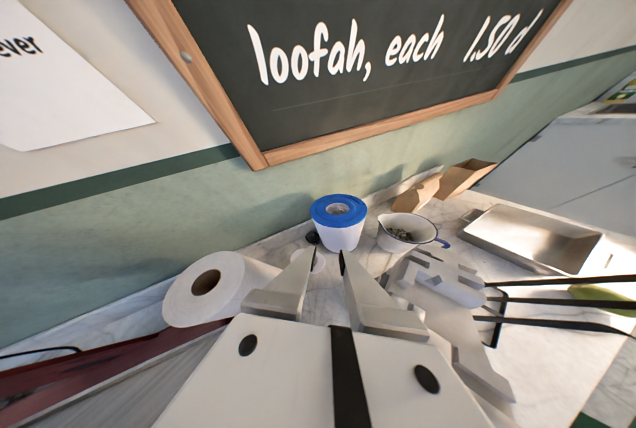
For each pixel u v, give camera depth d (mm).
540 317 252
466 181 433
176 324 163
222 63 128
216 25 112
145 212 206
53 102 111
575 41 356
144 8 92
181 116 149
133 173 166
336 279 359
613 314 241
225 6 108
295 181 291
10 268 184
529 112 581
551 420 180
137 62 115
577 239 334
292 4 121
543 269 283
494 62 273
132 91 124
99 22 98
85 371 226
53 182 144
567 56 392
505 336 241
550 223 360
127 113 130
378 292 81
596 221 919
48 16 90
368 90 205
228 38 119
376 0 141
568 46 359
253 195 270
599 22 342
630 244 318
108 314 327
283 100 169
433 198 539
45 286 223
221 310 170
